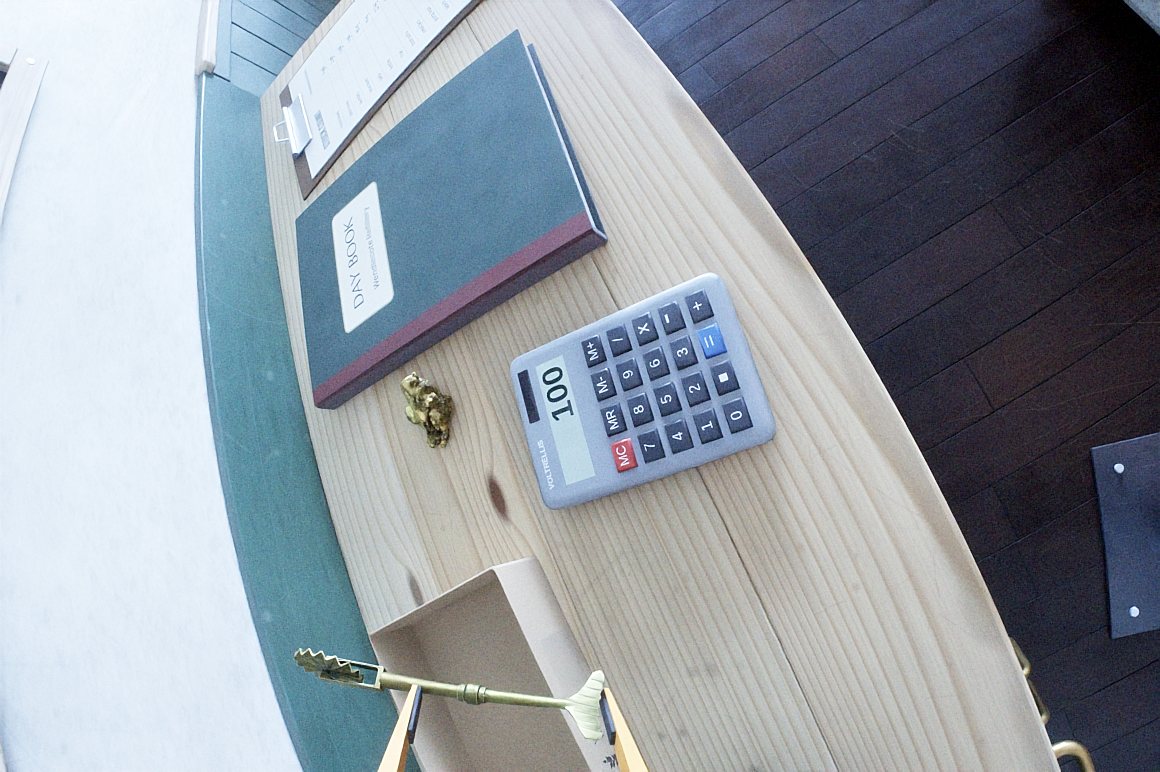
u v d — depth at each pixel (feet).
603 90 1.199
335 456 1.514
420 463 1.343
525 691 1.132
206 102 1.786
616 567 1.068
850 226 3.725
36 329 0.984
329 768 1.067
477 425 1.266
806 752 0.852
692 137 1.081
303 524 1.397
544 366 1.119
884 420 0.866
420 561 1.316
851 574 0.863
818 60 3.913
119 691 0.819
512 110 1.225
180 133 1.672
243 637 1.129
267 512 1.318
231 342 1.469
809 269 0.949
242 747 0.973
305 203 1.754
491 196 1.221
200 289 1.469
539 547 1.156
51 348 1.006
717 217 1.041
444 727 1.186
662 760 0.975
